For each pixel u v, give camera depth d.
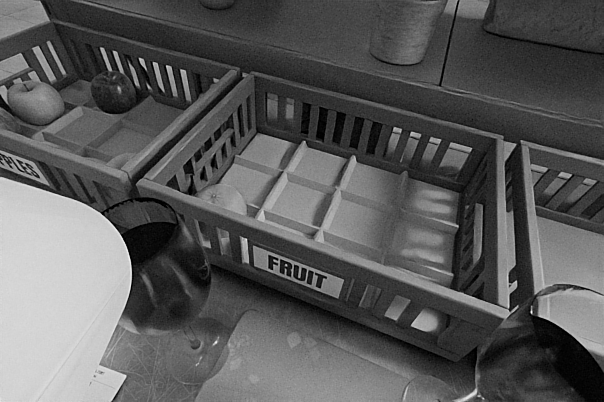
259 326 0.412
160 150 0.446
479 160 0.517
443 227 0.507
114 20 0.640
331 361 0.390
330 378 0.378
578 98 0.503
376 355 0.400
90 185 0.448
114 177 0.396
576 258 0.493
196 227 0.417
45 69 2.275
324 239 0.487
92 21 0.661
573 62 0.582
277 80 0.558
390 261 0.466
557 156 0.470
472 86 0.512
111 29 0.657
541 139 0.494
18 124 0.582
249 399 0.360
